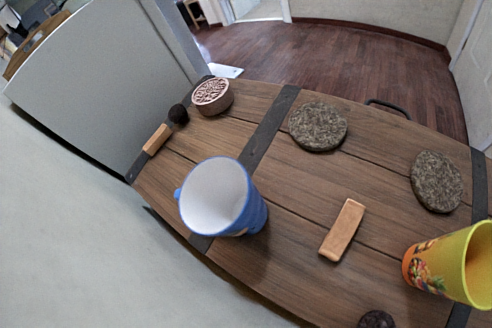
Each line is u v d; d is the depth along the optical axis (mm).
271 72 1158
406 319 133
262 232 258
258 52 1348
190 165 361
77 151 443
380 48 1005
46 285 66
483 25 301
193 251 396
